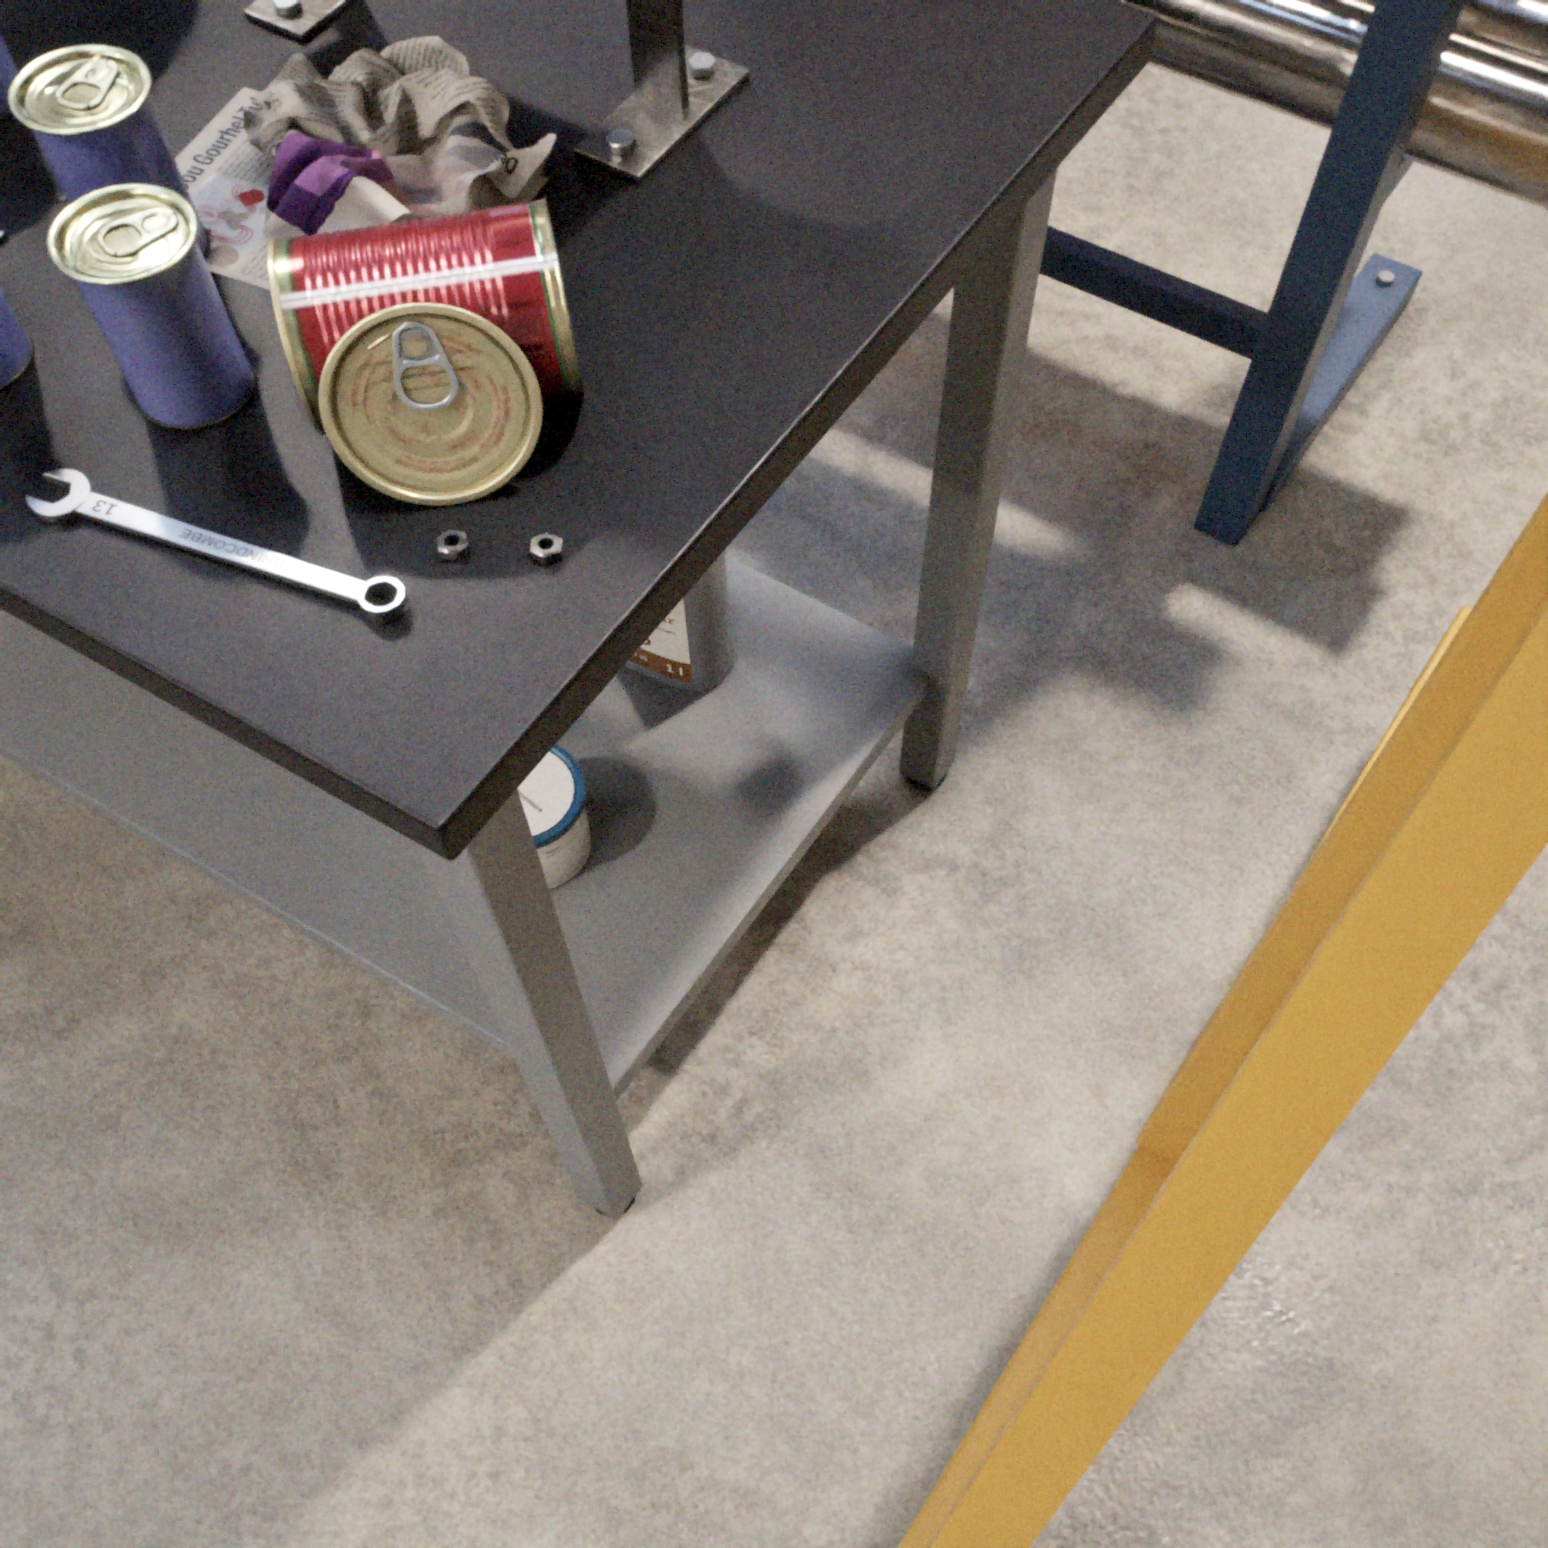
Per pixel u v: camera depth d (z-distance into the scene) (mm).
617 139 811
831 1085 1433
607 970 1268
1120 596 1677
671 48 791
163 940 1505
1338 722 1603
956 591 1275
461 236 674
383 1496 1279
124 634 687
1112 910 1510
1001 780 1576
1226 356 1830
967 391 1084
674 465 727
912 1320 1338
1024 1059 1443
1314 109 1342
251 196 810
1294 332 1443
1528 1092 1424
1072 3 874
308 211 767
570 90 845
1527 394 1799
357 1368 1324
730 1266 1360
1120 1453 1288
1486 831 528
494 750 659
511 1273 1359
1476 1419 1298
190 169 820
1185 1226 666
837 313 770
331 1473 1287
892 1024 1459
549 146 775
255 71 855
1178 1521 1265
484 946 867
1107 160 1981
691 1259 1363
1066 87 843
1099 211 1940
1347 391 1794
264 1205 1388
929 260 785
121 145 714
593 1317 1342
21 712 1385
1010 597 1678
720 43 862
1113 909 1510
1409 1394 1307
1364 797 723
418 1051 1452
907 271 782
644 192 809
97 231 674
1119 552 1703
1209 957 1487
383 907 1296
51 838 1557
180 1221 1382
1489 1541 1256
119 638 686
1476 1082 1429
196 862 1318
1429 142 1310
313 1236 1375
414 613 691
